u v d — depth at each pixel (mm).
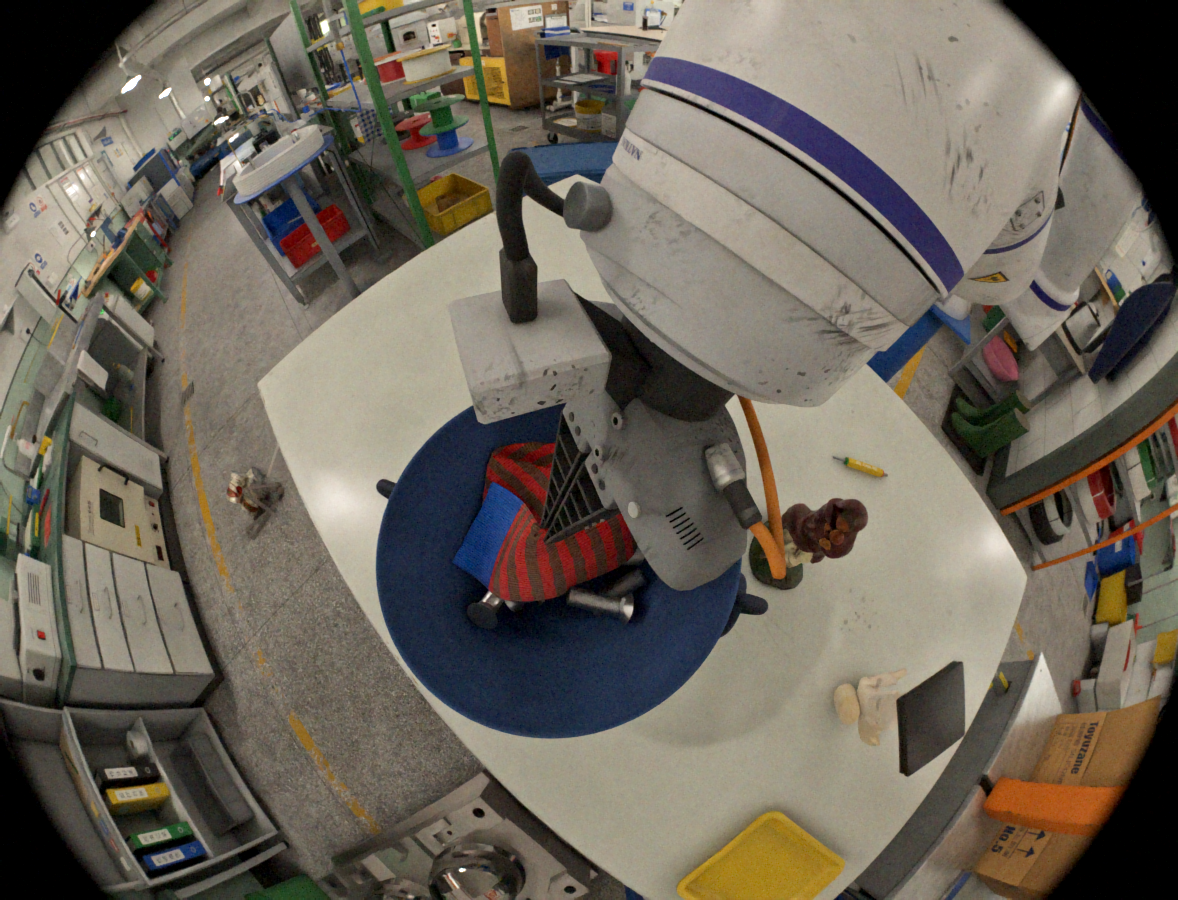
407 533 285
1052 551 1021
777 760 317
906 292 55
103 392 1268
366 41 558
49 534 390
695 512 122
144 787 356
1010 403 1010
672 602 291
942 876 178
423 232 1401
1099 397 476
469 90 2378
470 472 325
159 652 704
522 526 277
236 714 953
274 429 479
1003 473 1093
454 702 224
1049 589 953
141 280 1666
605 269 88
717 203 58
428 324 528
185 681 784
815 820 279
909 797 264
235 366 1543
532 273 83
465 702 230
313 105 1404
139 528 926
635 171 68
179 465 1350
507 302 93
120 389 1334
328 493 440
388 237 1799
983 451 1169
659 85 53
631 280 82
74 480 630
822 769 305
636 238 72
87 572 517
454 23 1845
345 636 1093
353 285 1522
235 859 556
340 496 438
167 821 385
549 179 1459
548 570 279
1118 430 360
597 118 1780
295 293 1522
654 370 117
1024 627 921
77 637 354
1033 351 1139
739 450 134
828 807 284
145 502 1066
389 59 837
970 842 194
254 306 1709
